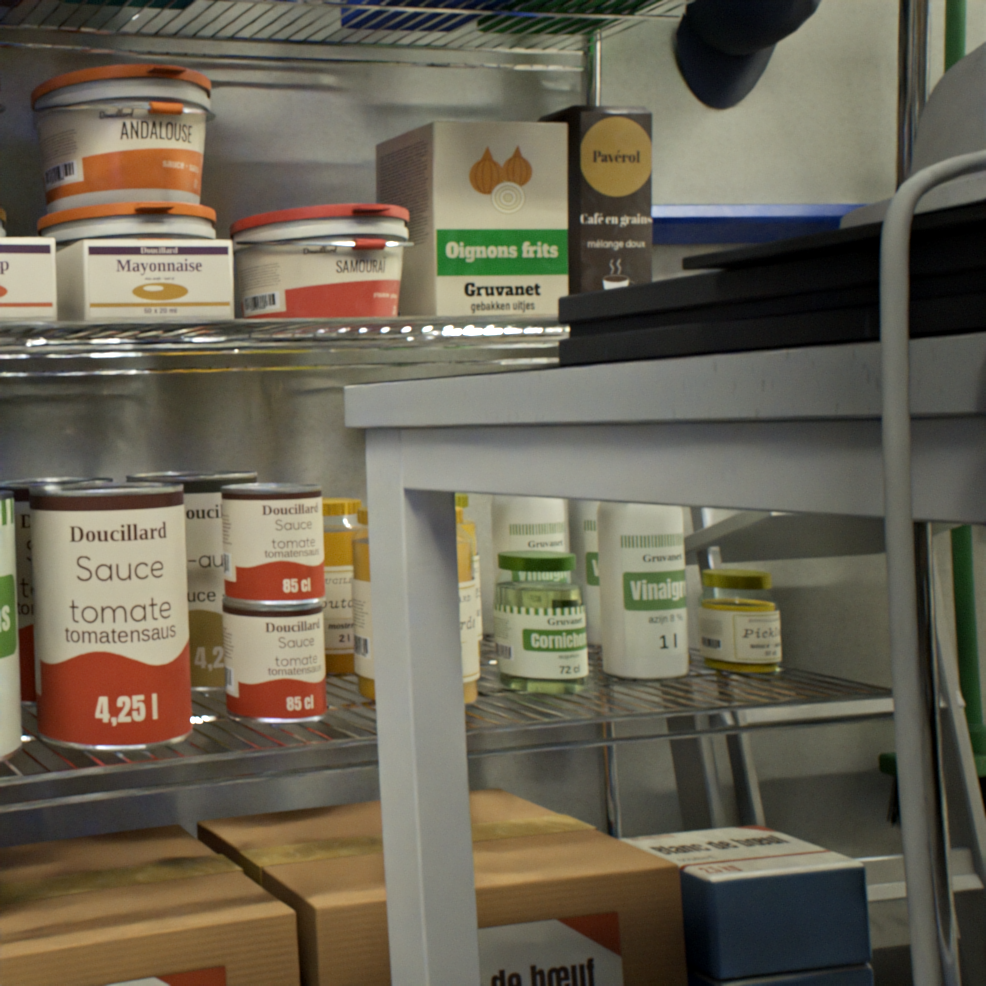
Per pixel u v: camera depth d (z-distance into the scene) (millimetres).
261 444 1669
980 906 1760
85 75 1335
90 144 1346
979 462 514
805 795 1931
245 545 1251
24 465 1570
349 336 1343
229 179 1651
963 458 519
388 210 1417
